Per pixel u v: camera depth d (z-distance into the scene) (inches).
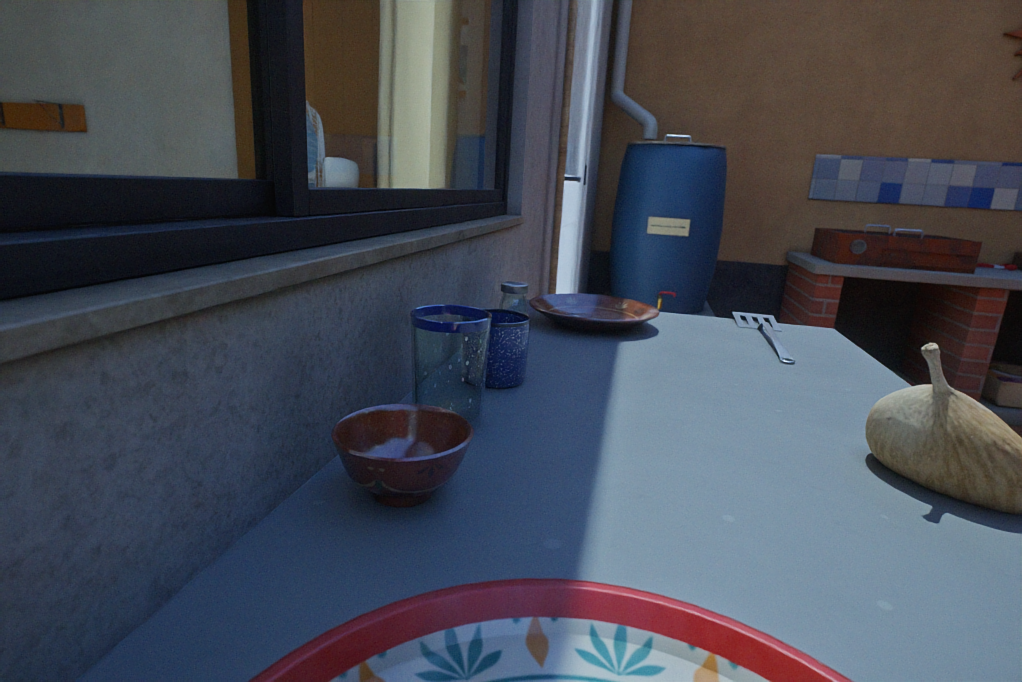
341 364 24.24
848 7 121.92
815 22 123.81
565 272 100.32
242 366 17.98
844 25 122.82
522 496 18.20
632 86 134.51
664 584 14.50
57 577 12.65
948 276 108.23
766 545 16.36
